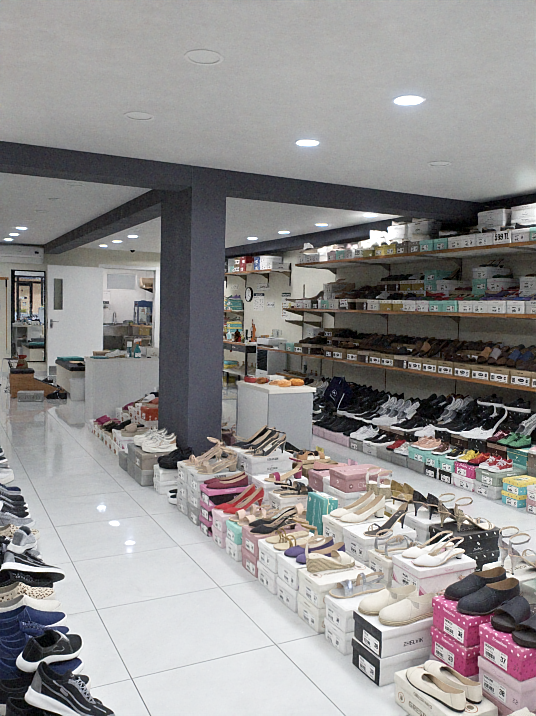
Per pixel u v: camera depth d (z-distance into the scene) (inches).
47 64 112.88
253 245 417.93
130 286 673.87
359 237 316.41
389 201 223.83
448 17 90.89
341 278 349.48
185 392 198.68
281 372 381.92
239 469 167.15
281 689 92.95
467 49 101.77
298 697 91.14
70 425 288.22
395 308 269.01
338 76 115.03
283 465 165.51
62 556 139.48
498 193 223.10
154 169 186.23
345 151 169.46
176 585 126.52
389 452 233.95
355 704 89.87
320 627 109.25
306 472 169.65
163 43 102.51
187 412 197.28
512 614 85.87
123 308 669.54
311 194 209.88
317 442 265.42
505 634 84.65
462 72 111.57
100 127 152.46
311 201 213.88
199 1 88.05
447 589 94.56
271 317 424.01
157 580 128.59
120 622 111.26
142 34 99.30
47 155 173.01
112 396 289.09
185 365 198.42
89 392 291.33
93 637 106.03
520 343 242.57
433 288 266.86
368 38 98.61
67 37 101.16
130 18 93.84
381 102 128.79
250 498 150.51
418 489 199.24
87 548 144.38
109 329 643.26
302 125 146.42
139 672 96.30
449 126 144.19
